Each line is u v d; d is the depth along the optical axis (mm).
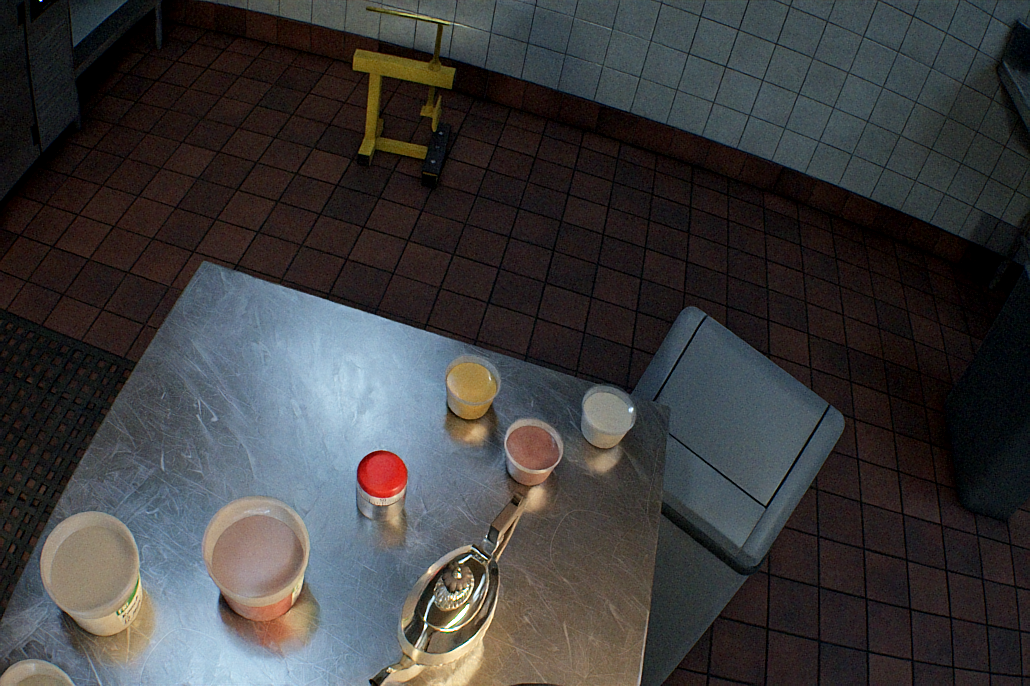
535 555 985
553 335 2511
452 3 3034
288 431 1027
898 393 2664
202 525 916
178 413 1007
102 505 898
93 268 2310
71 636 784
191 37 3238
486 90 3257
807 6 2732
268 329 1127
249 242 2511
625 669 909
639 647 930
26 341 2077
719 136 3176
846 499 2317
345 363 1117
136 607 809
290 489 974
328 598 894
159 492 929
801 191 3243
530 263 2701
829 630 2016
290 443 1016
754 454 1350
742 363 1366
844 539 2220
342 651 857
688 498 1383
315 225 2619
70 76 2436
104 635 794
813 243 3121
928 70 2757
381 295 2476
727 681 1877
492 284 2602
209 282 1160
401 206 2760
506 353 2425
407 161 2927
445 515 996
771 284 2893
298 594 871
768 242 3056
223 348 1089
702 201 3135
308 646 852
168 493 931
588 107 3212
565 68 3127
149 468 946
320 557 925
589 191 3023
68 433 1930
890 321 2912
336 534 949
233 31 3278
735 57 2938
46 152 2607
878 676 1944
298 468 995
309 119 2994
